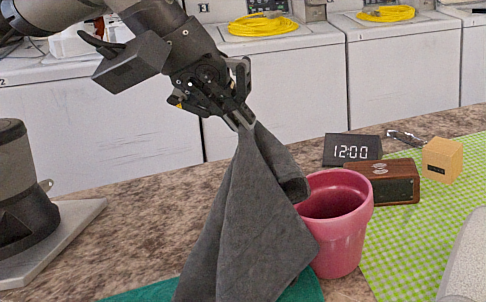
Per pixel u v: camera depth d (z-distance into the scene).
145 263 0.778
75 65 1.793
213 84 0.604
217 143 2.109
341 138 1.059
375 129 1.237
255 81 2.113
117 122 1.899
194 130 2.036
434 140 1.026
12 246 0.789
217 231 0.653
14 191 0.791
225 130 2.110
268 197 0.646
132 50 0.500
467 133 1.211
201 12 2.465
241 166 0.633
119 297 0.708
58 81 1.781
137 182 1.013
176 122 1.996
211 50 0.593
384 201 0.904
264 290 0.639
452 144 1.008
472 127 1.245
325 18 2.500
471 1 3.121
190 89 0.606
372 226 0.851
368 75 2.361
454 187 0.969
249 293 0.630
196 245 0.655
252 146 0.645
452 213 0.886
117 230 0.861
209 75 0.597
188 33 0.572
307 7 2.442
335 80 2.286
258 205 0.639
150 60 0.499
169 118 1.980
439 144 1.008
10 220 0.792
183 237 0.837
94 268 0.774
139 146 1.957
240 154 0.635
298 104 2.232
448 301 0.605
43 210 0.827
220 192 0.651
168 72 0.576
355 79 2.334
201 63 0.597
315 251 0.664
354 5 2.819
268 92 2.153
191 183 1.004
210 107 0.627
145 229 0.861
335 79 2.285
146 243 0.825
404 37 2.400
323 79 2.257
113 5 0.545
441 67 2.550
